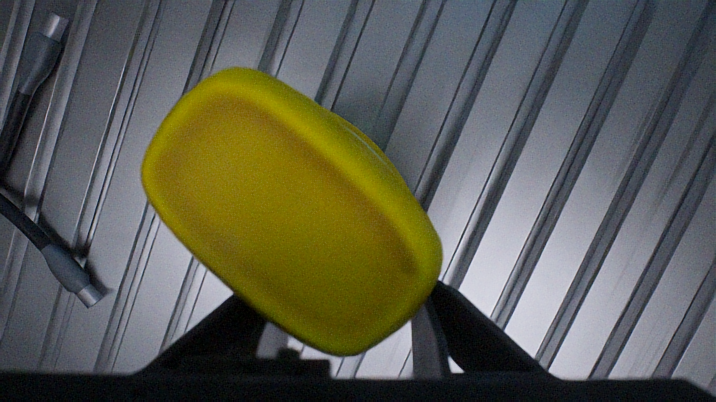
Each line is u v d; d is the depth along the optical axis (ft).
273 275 0.306
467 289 0.793
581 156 0.765
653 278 0.790
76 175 0.784
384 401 0.193
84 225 0.813
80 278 0.778
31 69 0.721
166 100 0.759
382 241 0.300
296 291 0.307
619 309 0.790
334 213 0.298
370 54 0.738
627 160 0.750
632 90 0.733
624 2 0.713
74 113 0.768
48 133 0.785
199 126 0.291
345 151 0.294
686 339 0.800
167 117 0.294
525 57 0.731
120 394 0.192
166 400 0.190
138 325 0.823
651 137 0.774
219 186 0.297
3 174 0.788
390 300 0.304
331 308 0.308
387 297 0.305
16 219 0.759
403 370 0.861
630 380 0.205
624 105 0.737
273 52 0.780
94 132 0.771
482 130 0.751
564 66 0.731
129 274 0.824
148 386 0.195
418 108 0.749
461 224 0.776
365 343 0.308
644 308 0.789
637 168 0.780
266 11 0.733
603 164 0.753
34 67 0.720
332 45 0.738
